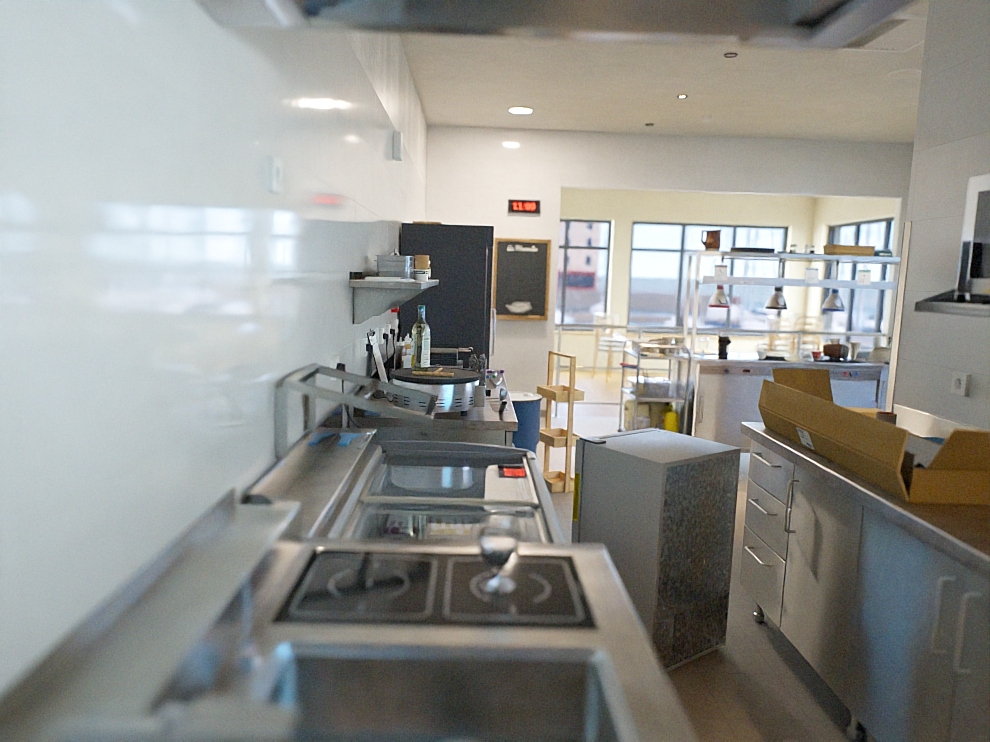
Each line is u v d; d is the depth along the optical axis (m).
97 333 1.011
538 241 7.693
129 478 1.119
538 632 1.268
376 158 3.767
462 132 7.553
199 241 1.376
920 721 2.001
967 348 2.820
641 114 6.720
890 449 2.144
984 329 2.729
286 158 1.987
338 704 1.211
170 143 1.233
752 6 1.451
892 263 6.077
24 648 0.863
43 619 0.901
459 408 3.160
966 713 1.820
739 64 5.086
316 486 2.079
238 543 1.363
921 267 3.124
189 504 1.364
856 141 7.647
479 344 5.064
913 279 3.179
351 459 2.388
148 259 1.162
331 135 2.589
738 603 3.489
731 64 5.092
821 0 1.306
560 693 1.217
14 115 0.816
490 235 4.967
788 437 2.896
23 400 0.847
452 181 7.616
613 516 2.859
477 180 7.620
